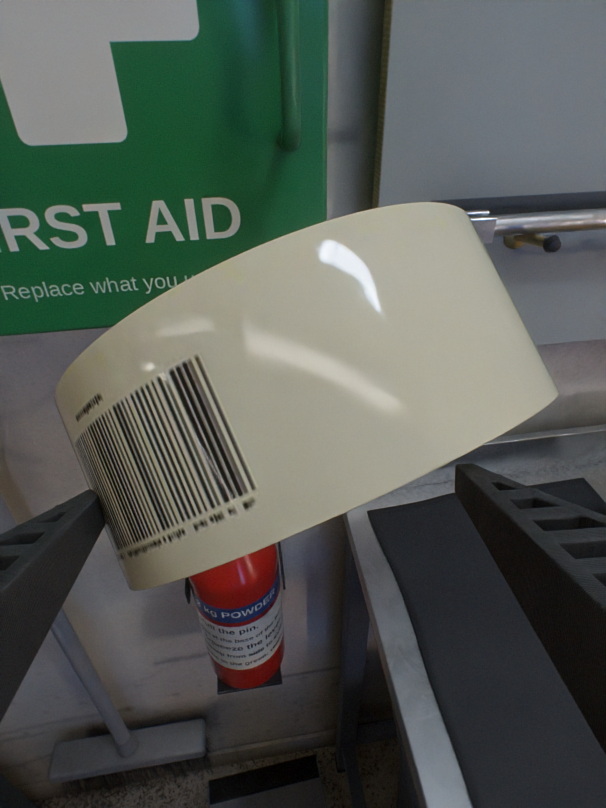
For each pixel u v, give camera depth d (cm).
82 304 32.8
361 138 41.6
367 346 8.7
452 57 36.2
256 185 30.1
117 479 10.0
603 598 6.3
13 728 90.2
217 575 55.1
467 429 8.9
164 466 9.2
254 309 8.7
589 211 42.1
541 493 9.7
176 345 8.9
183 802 107.8
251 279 8.8
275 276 8.8
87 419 10.3
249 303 8.7
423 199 41.9
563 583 7.0
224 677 68.1
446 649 47.1
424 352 9.0
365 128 41.2
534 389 10.2
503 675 45.3
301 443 8.5
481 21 35.2
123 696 89.5
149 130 27.6
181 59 25.9
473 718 42.4
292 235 8.9
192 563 9.1
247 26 25.5
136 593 72.7
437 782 39.1
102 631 76.9
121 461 9.8
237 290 8.8
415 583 52.7
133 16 24.6
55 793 108.0
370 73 38.9
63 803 107.9
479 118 38.9
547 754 40.4
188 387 8.9
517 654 46.7
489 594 51.7
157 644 81.3
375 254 9.2
